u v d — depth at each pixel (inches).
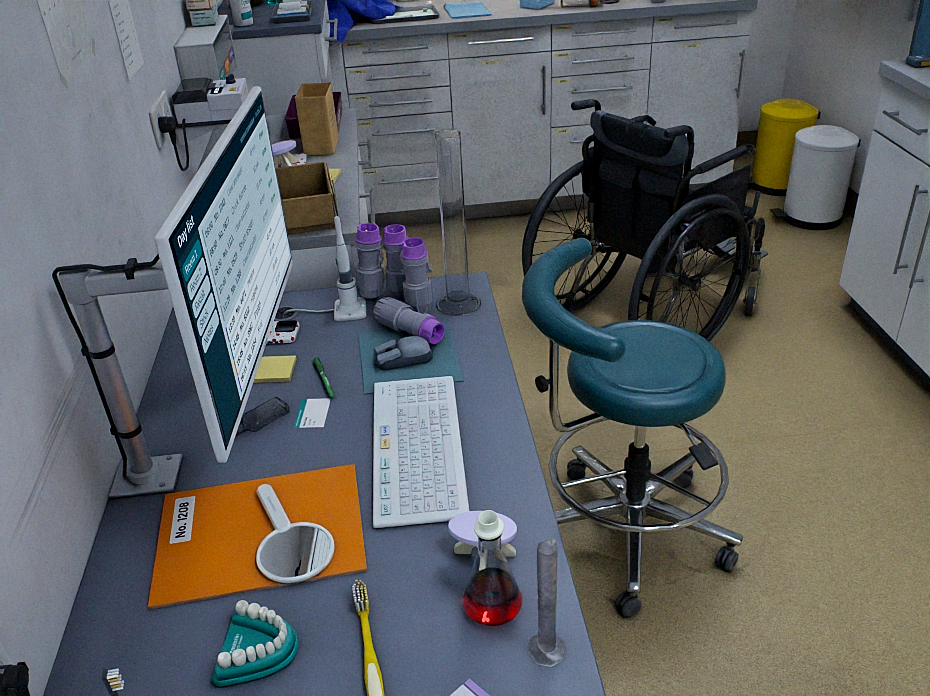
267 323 52.29
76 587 48.90
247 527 52.07
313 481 55.23
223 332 43.31
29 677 42.15
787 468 97.30
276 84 105.89
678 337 80.03
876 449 99.22
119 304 61.57
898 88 104.18
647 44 139.78
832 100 151.99
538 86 141.51
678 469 91.52
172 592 48.10
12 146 46.63
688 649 78.02
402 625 45.76
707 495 94.34
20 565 42.49
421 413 60.02
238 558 50.00
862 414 104.61
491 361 65.98
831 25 149.58
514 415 60.29
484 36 136.04
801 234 144.92
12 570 41.62
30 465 44.77
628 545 82.74
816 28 154.79
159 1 82.37
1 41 46.59
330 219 76.22
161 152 77.39
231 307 44.90
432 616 46.15
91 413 54.02
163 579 48.93
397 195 149.20
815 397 107.84
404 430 58.55
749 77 168.28
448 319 71.39
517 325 125.32
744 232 110.68
